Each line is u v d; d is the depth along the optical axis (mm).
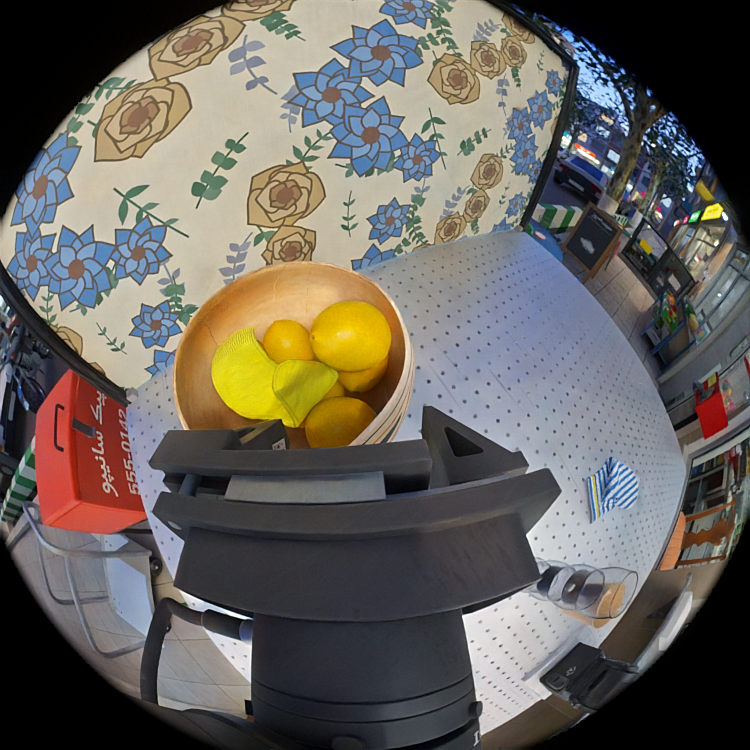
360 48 91
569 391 350
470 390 346
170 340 311
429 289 428
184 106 78
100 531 423
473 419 327
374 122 205
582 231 1665
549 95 160
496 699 101
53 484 226
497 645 174
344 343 183
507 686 117
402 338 257
